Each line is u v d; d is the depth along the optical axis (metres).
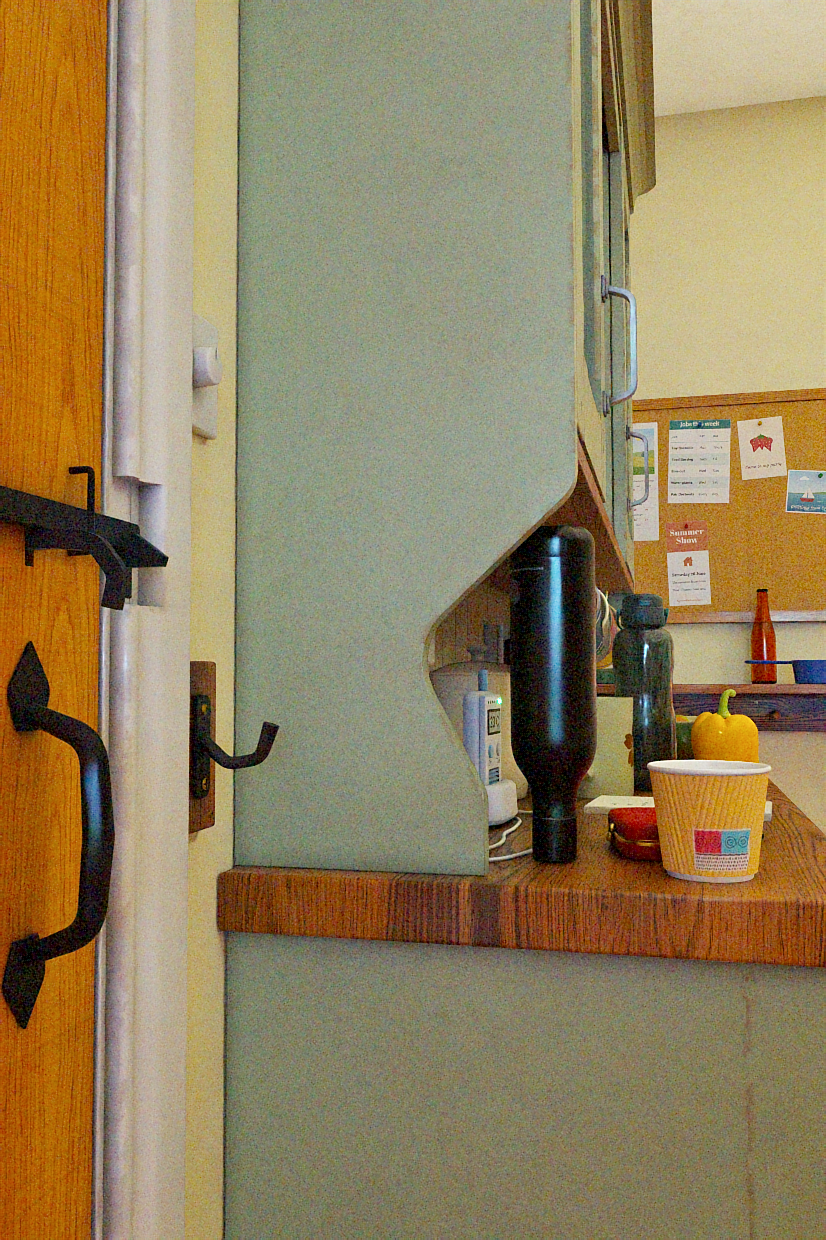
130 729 0.643
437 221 0.808
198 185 0.780
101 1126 0.628
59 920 0.590
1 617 0.542
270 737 0.715
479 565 0.787
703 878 0.751
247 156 0.849
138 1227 0.647
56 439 0.593
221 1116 0.797
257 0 0.853
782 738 2.541
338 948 0.783
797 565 2.536
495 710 1.058
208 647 0.786
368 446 0.812
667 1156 0.720
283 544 0.825
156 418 0.677
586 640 0.829
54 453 0.591
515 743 0.839
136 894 0.654
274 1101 0.789
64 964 0.594
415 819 0.789
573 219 0.786
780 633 2.553
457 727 1.225
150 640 0.668
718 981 0.717
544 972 0.746
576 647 0.823
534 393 0.783
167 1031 0.673
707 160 2.650
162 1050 0.667
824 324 2.564
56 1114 0.584
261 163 0.846
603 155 1.817
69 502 0.605
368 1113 0.771
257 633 0.827
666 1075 0.723
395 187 0.817
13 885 0.549
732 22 2.300
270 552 0.827
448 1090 0.758
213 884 0.789
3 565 0.544
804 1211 0.697
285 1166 0.785
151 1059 0.657
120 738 0.641
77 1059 0.605
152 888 0.662
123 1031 0.633
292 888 0.778
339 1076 0.778
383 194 0.819
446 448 0.797
